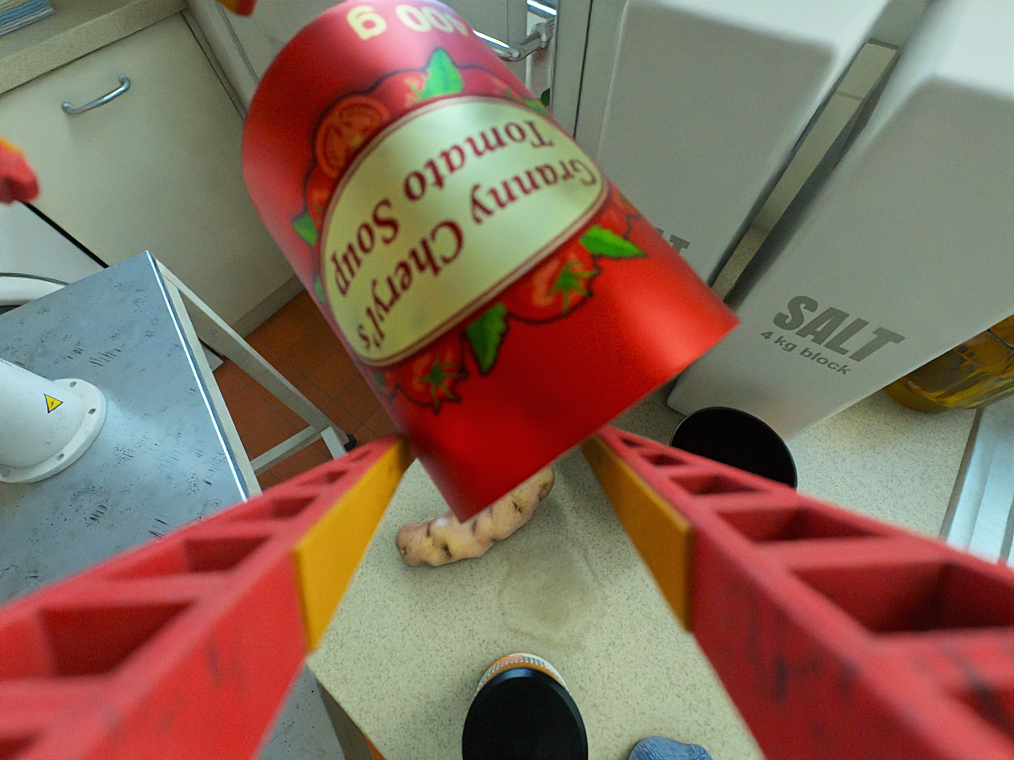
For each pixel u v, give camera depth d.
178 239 1.145
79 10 0.825
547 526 0.331
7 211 0.870
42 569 0.400
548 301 0.074
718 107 0.180
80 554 0.405
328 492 0.061
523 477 0.075
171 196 1.078
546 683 0.219
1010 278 0.161
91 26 0.806
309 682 0.349
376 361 0.093
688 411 0.358
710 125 0.187
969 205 0.152
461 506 0.089
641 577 0.311
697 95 0.181
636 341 0.072
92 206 0.964
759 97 0.168
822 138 0.379
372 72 0.087
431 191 0.080
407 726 0.276
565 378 0.072
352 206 0.086
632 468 0.066
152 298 0.556
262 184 0.103
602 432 0.090
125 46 0.869
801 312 0.224
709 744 0.265
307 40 0.090
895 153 0.154
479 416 0.077
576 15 0.440
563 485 0.346
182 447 0.453
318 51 0.089
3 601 0.389
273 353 1.518
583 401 0.071
